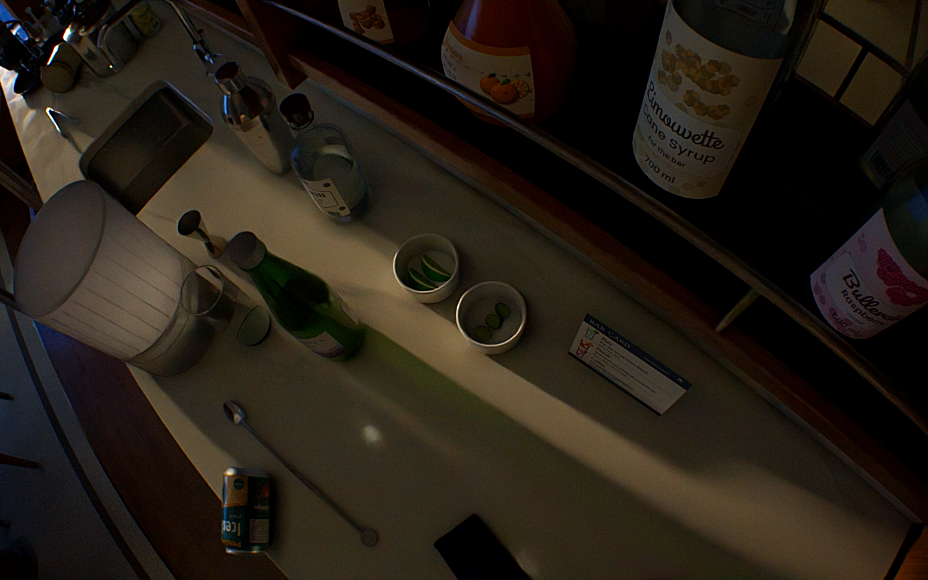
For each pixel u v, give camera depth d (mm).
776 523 542
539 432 630
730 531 549
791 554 522
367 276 739
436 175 793
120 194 1100
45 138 1012
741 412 606
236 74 631
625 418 624
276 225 793
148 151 1113
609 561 558
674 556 549
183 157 1114
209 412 685
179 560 1442
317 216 789
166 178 1096
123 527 1497
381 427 654
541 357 667
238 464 651
